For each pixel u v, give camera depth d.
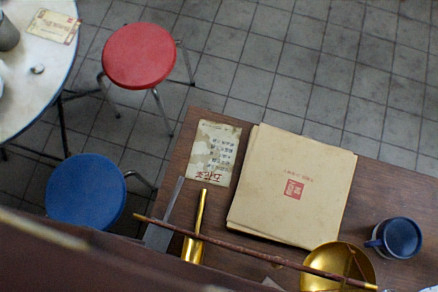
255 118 1.796
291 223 0.782
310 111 1.805
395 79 1.857
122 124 1.792
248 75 1.866
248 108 1.812
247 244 0.791
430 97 1.826
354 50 1.909
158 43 1.412
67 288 0.150
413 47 1.916
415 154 1.735
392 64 1.884
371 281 0.640
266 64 1.884
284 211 0.790
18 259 0.153
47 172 1.722
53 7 1.129
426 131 1.771
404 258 0.692
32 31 1.101
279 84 1.850
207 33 1.943
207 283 0.412
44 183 1.706
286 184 0.807
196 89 1.845
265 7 1.992
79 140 1.769
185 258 0.769
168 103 1.823
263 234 0.776
